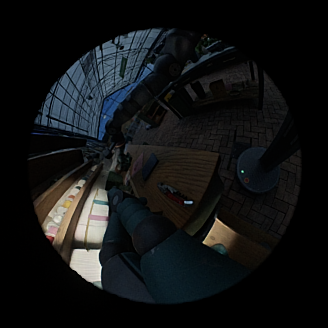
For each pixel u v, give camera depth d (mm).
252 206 371
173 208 145
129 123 10405
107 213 385
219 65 244
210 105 1101
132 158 561
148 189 242
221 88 562
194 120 1357
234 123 704
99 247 151
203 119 1177
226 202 604
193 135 1276
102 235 220
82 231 159
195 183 128
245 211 410
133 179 273
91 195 427
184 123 1584
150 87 125
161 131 2380
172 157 199
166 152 228
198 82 804
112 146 198
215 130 945
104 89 4916
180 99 1123
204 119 1164
